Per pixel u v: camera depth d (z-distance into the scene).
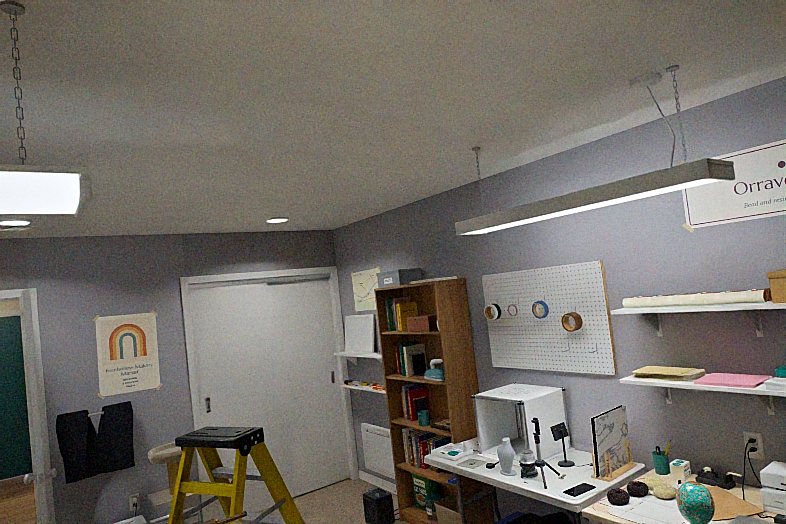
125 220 3.460
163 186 2.680
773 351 2.144
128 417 3.816
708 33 1.579
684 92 2.119
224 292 4.461
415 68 1.598
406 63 1.555
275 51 1.388
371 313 4.642
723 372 2.306
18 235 3.547
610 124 2.475
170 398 4.106
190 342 4.226
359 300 4.793
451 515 3.506
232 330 4.465
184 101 1.644
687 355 2.429
